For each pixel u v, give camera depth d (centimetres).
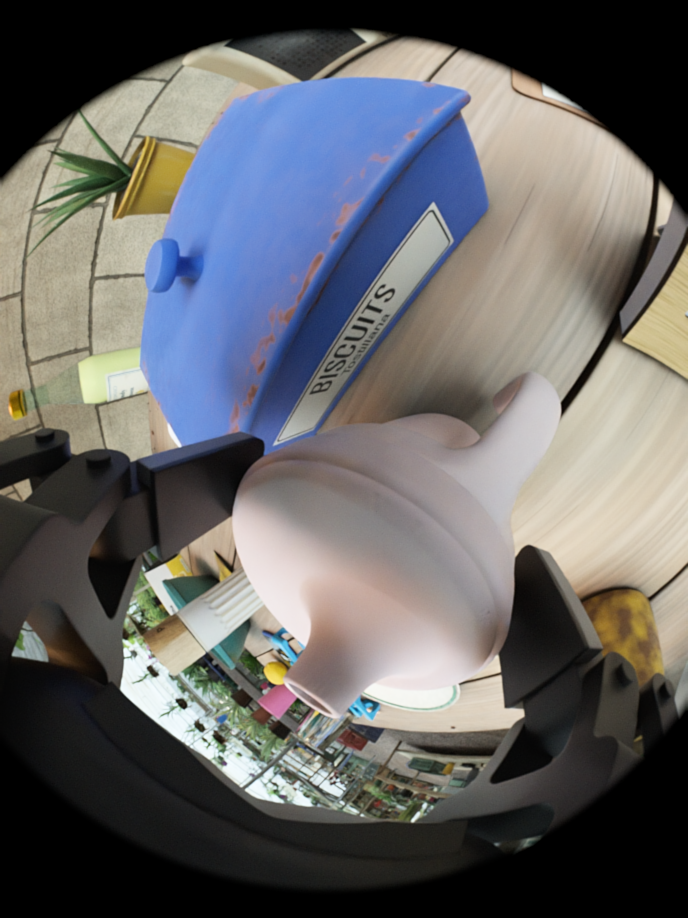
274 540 5.7
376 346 12.3
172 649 17.6
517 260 7.2
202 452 5.1
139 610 425.9
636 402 5.8
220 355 9.0
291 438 14.7
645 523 6.3
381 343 12.8
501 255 7.5
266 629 41.8
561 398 8.4
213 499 5.8
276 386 9.2
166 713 188.7
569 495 9.3
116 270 39.0
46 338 33.6
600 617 7.1
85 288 35.2
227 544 35.4
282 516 5.1
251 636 52.3
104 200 21.6
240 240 6.5
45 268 21.9
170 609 54.7
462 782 192.9
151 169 8.3
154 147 6.5
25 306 23.0
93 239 27.6
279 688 49.9
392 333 12.2
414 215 5.4
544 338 8.0
